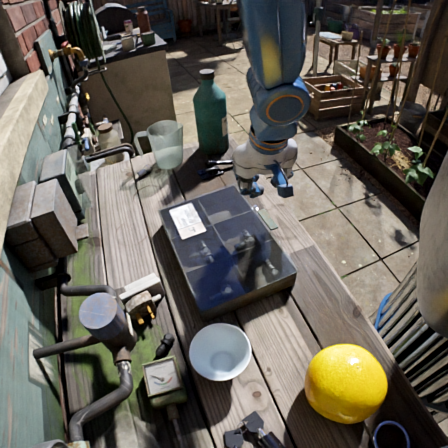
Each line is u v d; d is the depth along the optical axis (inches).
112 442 15.21
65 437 15.77
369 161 80.16
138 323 20.91
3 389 11.25
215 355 18.56
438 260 15.27
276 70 11.75
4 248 16.01
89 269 24.60
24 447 10.93
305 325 19.72
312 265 23.03
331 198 76.15
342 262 62.23
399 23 183.58
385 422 14.07
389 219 69.38
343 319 19.65
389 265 60.38
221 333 18.09
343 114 104.72
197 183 31.08
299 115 14.22
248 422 15.27
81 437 12.50
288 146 18.11
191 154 34.93
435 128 81.83
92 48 50.57
